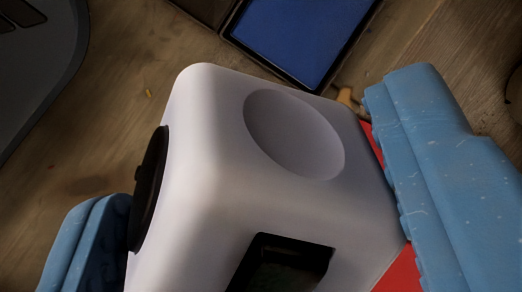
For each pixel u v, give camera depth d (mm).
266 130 73
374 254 67
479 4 1290
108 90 319
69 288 75
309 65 313
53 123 320
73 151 324
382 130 68
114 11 311
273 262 62
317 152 74
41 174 324
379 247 66
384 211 67
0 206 326
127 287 74
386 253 67
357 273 68
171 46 317
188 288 67
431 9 327
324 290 70
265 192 61
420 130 64
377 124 70
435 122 64
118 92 320
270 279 64
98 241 83
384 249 66
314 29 309
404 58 1298
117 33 313
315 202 63
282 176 64
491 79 1327
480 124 1346
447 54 1306
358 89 332
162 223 64
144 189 72
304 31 309
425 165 59
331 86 331
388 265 69
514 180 52
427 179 57
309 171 68
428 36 1293
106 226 86
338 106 86
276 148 70
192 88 75
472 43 1306
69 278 77
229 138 66
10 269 334
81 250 81
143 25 314
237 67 323
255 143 67
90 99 319
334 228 64
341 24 310
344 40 312
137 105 322
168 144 72
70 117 320
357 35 315
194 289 67
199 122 67
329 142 76
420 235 53
